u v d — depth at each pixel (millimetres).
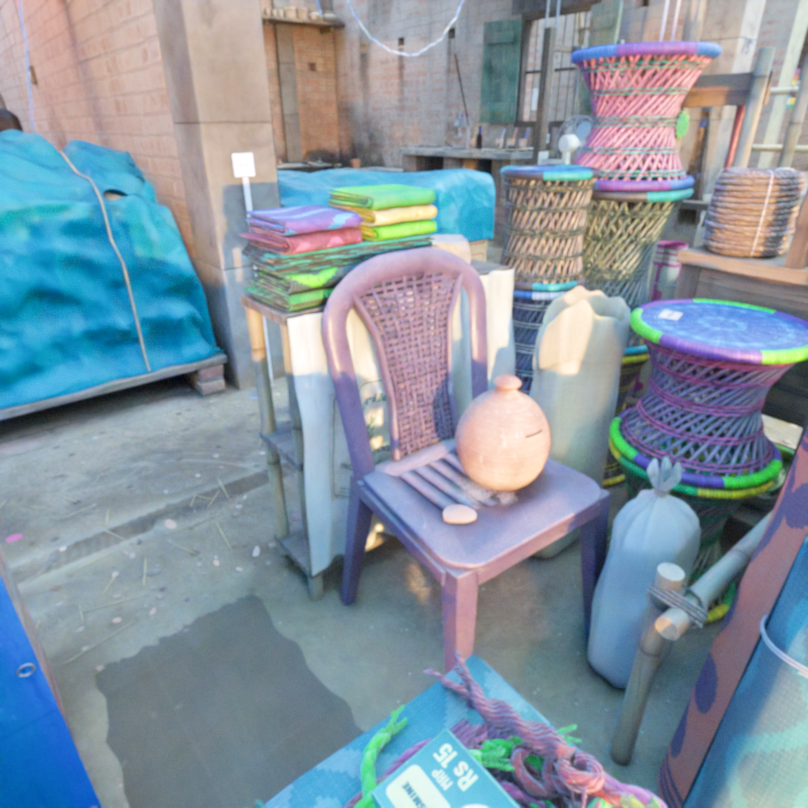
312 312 1125
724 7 4198
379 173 3118
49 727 797
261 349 1267
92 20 2785
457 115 5797
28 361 2069
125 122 2842
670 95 1418
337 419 1214
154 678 1234
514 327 1559
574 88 4240
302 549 1464
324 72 7907
